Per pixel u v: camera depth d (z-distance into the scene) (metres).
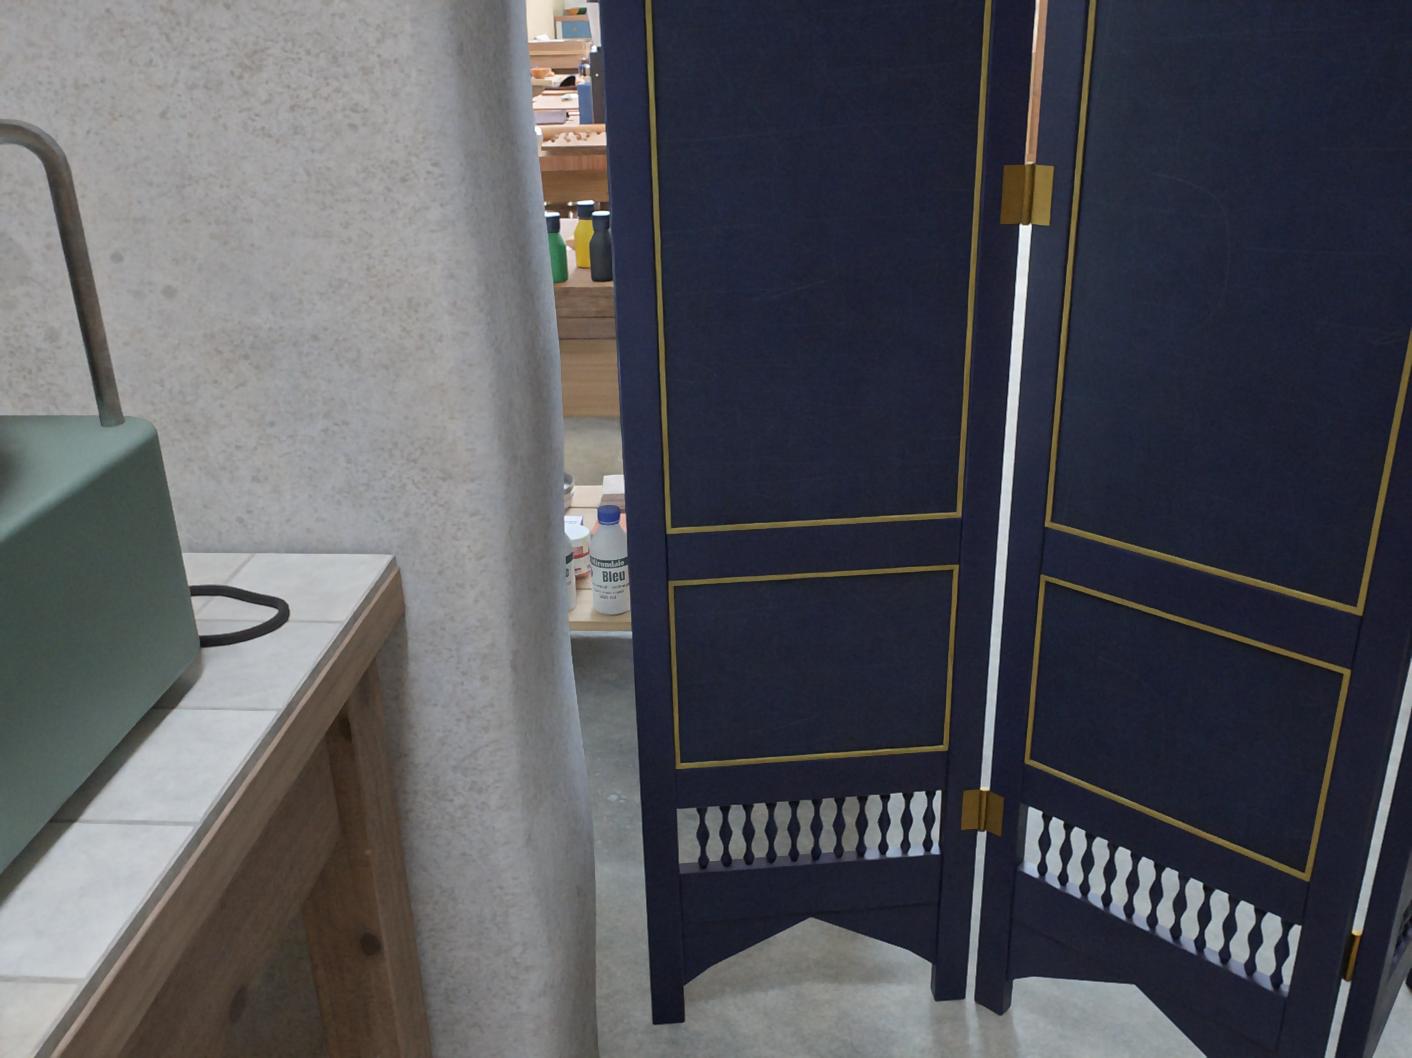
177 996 0.659
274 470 0.874
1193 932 1.764
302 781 0.821
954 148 1.243
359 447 0.862
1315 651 1.200
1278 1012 1.347
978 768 1.519
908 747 1.507
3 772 0.549
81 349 0.849
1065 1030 1.607
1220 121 1.120
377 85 0.769
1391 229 1.052
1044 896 1.521
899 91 1.217
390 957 0.938
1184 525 1.258
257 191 0.800
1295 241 1.107
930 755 1.508
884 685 1.471
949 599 1.435
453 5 0.767
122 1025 0.533
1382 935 1.273
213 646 0.766
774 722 1.477
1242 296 1.152
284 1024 1.073
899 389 1.333
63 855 0.584
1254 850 1.313
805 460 1.355
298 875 0.815
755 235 1.258
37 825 0.573
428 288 0.816
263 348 0.840
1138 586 1.309
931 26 1.197
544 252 1.012
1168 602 1.291
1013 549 1.399
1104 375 1.269
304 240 0.810
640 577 1.384
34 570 0.570
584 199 3.853
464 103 0.792
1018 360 4.368
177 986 0.659
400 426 0.854
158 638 0.679
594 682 2.431
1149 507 1.278
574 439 3.722
